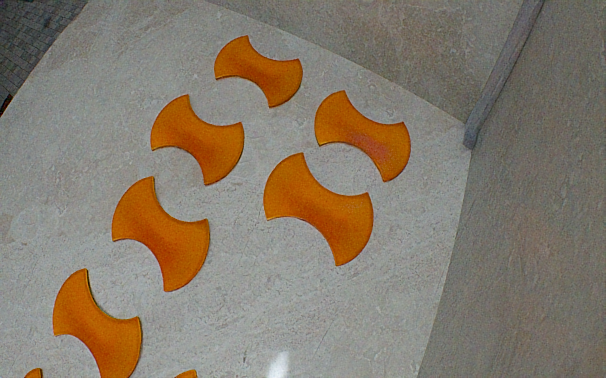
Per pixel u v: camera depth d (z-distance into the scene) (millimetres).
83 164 492
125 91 552
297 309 413
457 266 396
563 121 214
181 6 644
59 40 622
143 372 373
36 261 422
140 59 583
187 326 401
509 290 234
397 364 384
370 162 498
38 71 585
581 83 190
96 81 564
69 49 606
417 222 461
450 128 528
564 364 127
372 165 496
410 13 456
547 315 165
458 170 496
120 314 402
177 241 435
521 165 289
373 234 454
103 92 552
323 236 449
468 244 384
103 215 457
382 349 392
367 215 454
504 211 301
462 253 395
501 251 278
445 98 523
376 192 479
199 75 563
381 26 499
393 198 475
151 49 593
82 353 375
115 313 402
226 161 484
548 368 141
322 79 561
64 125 524
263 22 618
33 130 521
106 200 467
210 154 488
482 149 450
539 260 200
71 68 582
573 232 164
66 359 369
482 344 245
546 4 293
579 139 182
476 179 438
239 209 466
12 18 1960
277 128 520
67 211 458
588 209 151
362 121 516
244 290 422
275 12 587
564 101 218
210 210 465
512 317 212
